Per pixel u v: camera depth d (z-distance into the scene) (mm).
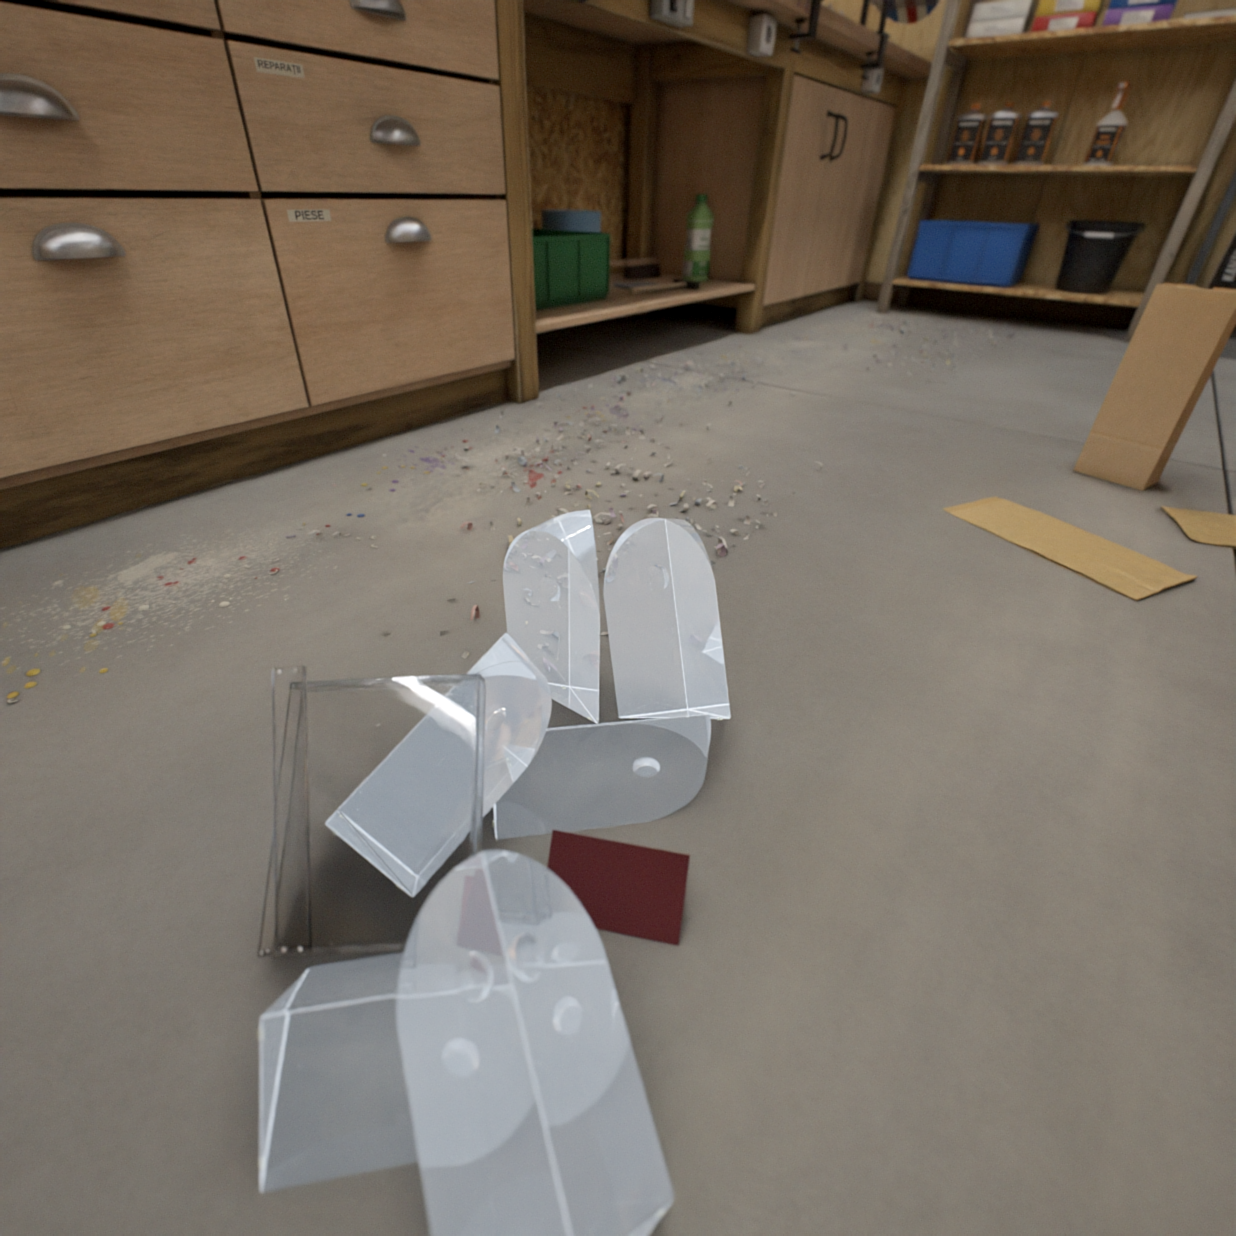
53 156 798
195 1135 361
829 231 2656
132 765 586
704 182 2354
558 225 2012
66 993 422
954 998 431
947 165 2545
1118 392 1178
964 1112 378
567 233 1916
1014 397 1735
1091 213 2625
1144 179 2496
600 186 2390
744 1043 406
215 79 898
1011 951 459
